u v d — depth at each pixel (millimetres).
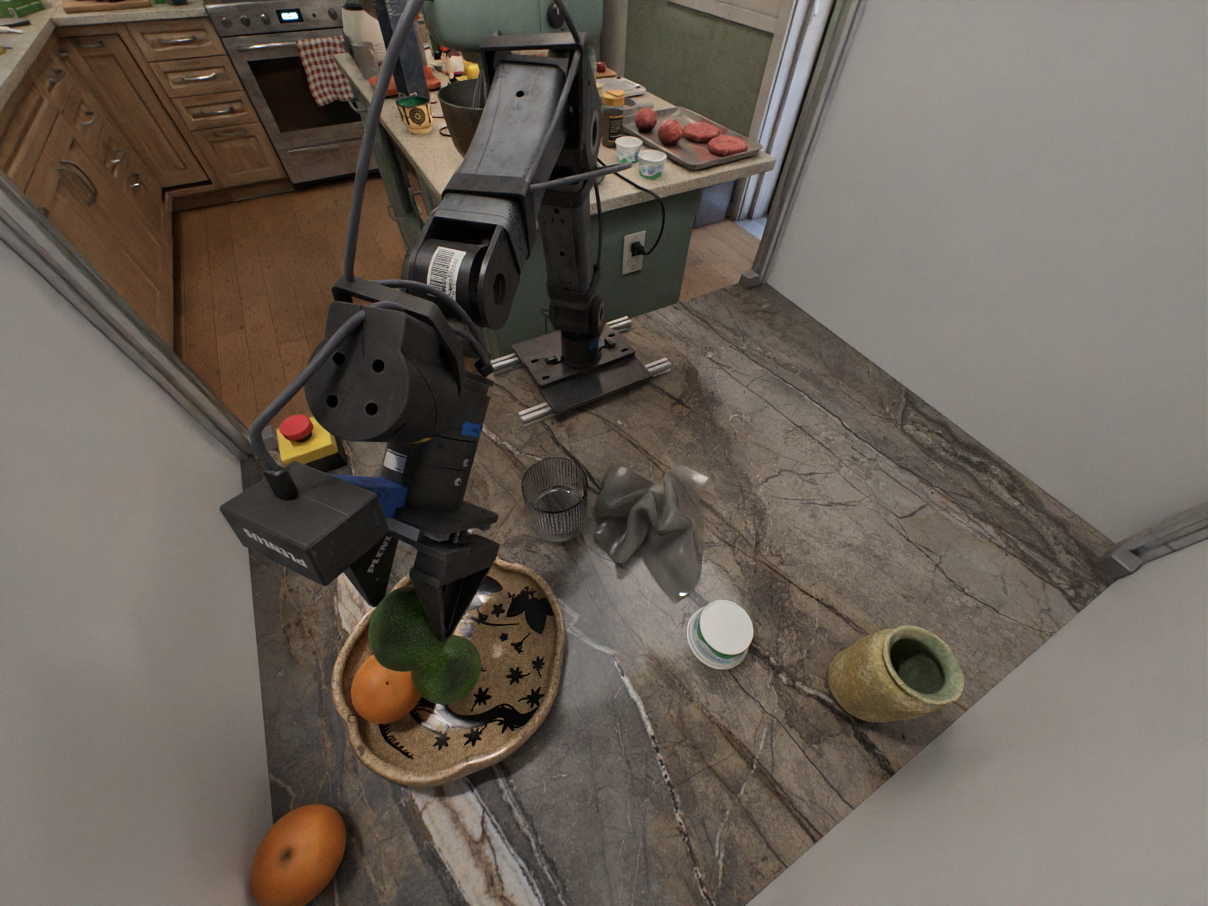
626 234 1216
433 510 312
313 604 555
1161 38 442
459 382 283
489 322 315
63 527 344
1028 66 527
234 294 2351
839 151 754
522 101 353
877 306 798
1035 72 524
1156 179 477
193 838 341
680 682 510
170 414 551
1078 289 561
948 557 609
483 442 713
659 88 3085
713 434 733
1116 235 516
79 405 412
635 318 915
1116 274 528
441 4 791
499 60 375
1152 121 465
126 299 1744
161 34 2316
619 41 3250
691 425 743
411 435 257
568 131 425
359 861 414
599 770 459
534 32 870
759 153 1280
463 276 296
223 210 2893
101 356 470
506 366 807
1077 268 555
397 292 252
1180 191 466
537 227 1052
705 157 1252
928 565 602
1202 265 471
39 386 377
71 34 2181
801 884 373
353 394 231
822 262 860
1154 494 571
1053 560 610
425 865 414
